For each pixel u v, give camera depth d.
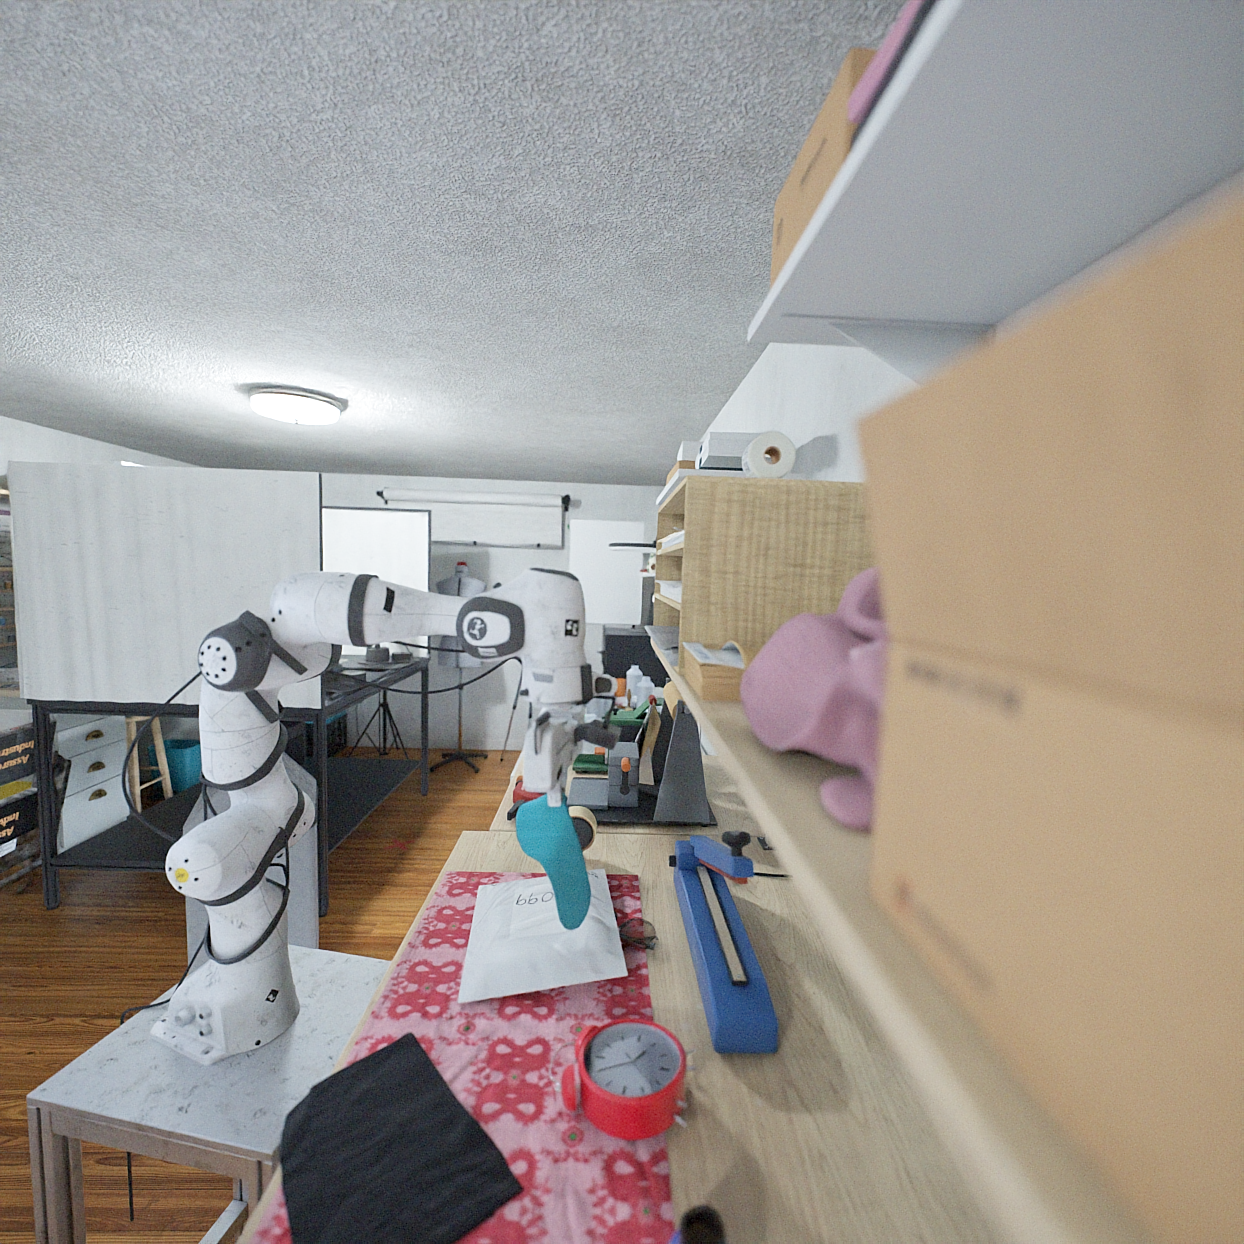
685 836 1.412
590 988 0.887
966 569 0.202
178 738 3.885
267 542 2.313
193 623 2.348
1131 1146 0.143
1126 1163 0.144
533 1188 0.598
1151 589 0.135
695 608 0.862
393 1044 0.765
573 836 0.827
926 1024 0.201
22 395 2.608
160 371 2.195
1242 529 0.114
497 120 0.900
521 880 1.112
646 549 2.749
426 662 3.706
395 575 3.752
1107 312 0.131
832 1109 0.701
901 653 0.258
